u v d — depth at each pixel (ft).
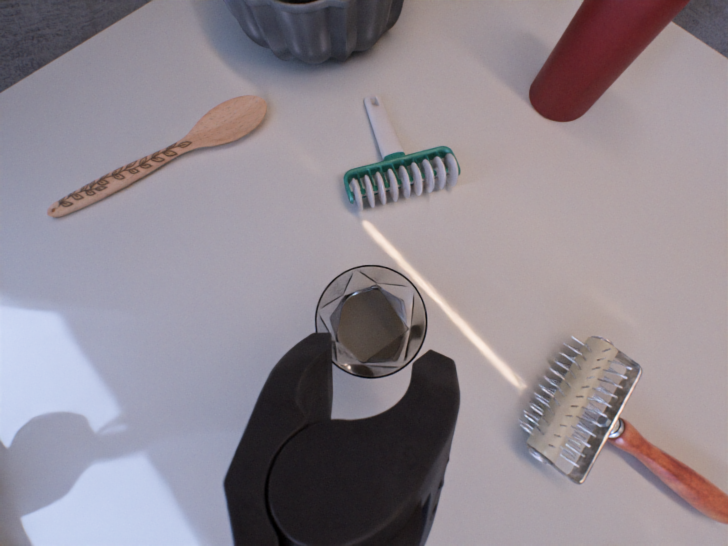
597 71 0.987
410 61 1.300
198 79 1.305
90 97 1.296
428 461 0.345
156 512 0.923
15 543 0.912
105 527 0.916
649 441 0.936
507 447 0.942
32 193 1.193
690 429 0.941
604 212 1.117
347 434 0.374
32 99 1.301
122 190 1.186
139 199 1.175
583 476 0.835
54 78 1.325
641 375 0.982
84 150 1.234
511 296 1.052
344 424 0.388
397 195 1.059
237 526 0.282
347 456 0.348
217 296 1.077
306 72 1.300
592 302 1.040
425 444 0.364
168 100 1.282
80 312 1.075
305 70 1.302
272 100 1.270
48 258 1.126
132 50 1.351
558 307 1.039
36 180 1.206
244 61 1.322
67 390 1.013
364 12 1.059
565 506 0.901
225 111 1.226
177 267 1.106
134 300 1.081
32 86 1.317
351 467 0.336
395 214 1.135
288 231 1.129
